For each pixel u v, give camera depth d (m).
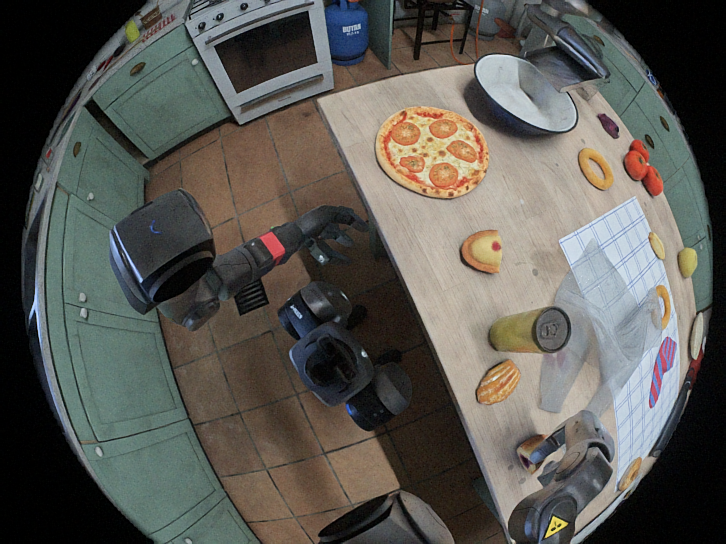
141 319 1.033
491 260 0.391
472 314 0.406
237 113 1.375
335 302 0.592
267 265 0.441
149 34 0.664
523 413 0.367
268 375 1.196
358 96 0.506
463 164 0.453
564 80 0.407
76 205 0.712
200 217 0.187
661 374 0.349
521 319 0.309
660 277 0.406
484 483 0.979
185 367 1.202
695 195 0.656
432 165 0.452
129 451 0.589
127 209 1.147
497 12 1.390
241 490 1.050
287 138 1.484
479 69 0.452
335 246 1.328
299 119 1.516
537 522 0.120
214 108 1.337
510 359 0.382
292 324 0.557
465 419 0.371
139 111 1.036
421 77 0.519
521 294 0.411
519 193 0.451
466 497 1.031
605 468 0.129
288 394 1.176
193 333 1.242
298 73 1.291
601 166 0.461
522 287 0.413
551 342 0.267
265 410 1.158
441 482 1.060
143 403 0.821
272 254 0.443
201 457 0.979
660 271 0.409
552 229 0.435
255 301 1.275
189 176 1.453
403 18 1.589
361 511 0.154
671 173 0.865
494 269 0.397
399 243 0.433
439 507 1.024
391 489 1.060
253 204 1.391
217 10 0.717
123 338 0.868
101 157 0.929
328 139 1.473
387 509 0.135
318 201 1.384
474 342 0.396
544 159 0.469
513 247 0.428
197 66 1.014
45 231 0.476
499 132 0.483
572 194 0.451
